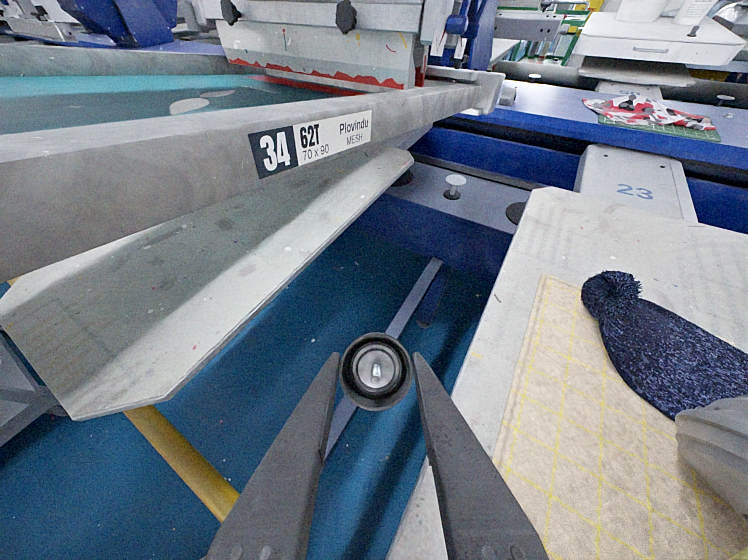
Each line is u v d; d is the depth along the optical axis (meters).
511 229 0.620
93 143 0.102
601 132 0.751
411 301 0.704
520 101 0.889
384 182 0.609
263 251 0.467
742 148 0.644
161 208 0.128
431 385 0.162
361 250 1.681
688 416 0.212
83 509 0.891
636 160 0.708
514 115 0.836
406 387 0.190
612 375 0.314
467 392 0.307
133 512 0.883
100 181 0.106
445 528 0.105
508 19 1.130
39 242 0.098
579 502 0.241
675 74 1.130
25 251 0.096
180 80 0.521
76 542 0.839
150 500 0.903
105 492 0.919
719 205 0.730
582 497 0.243
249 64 0.590
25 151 0.091
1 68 0.399
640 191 0.613
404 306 0.694
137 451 0.996
